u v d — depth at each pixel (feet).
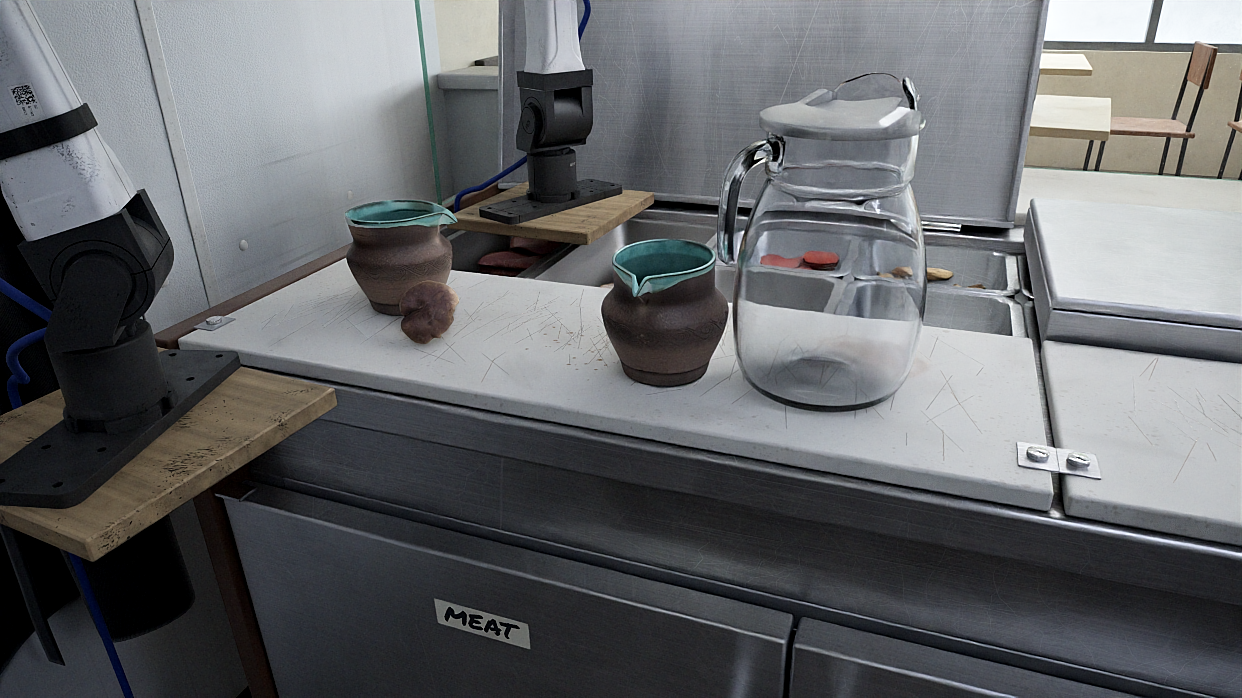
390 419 2.226
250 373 2.106
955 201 3.462
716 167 3.803
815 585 2.134
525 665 2.475
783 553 2.131
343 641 2.782
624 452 1.975
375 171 4.921
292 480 2.764
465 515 2.516
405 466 2.527
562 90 3.292
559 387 2.108
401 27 4.958
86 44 3.173
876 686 2.012
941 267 3.361
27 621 3.259
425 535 2.490
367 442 2.547
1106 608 1.858
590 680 2.393
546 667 2.442
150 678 3.872
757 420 1.930
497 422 2.087
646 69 3.813
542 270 3.207
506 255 3.726
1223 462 1.716
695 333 1.985
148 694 3.872
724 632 2.124
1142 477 1.676
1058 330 2.298
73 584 3.388
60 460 1.681
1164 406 1.937
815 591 2.142
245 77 3.920
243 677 4.454
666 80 3.791
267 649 2.985
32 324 2.786
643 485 1.997
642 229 3.801
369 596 2.624
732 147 3.754
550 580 2.295
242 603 2.887
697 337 1.993
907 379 2.098
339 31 4.469
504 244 4.016
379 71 4.827
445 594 2.479
